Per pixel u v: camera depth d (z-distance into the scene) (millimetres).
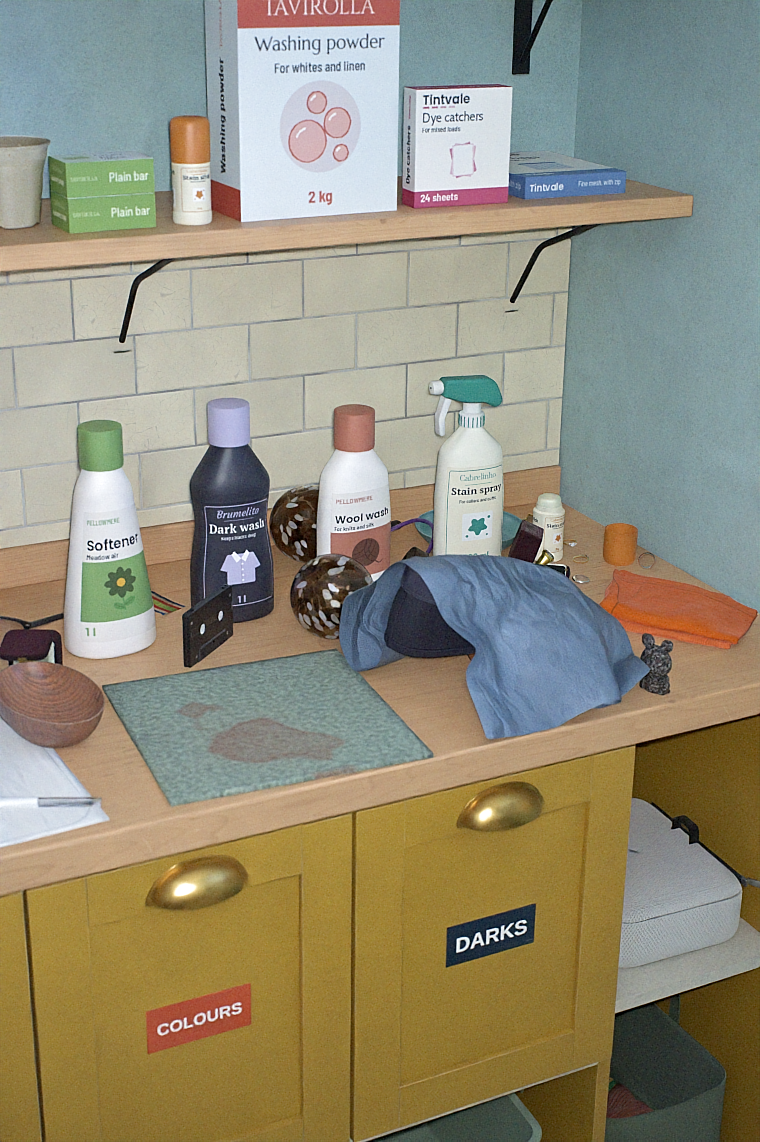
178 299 2026
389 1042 1762
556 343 2296
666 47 2001
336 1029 1723
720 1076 2166
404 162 1887
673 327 2076
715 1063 2175
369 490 1957
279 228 1768
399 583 1798
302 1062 1719
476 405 2027
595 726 1734
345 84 1786
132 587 1847
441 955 1764
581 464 2318
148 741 1667
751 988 2112
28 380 1976
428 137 1857
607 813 1791
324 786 1603
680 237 2035
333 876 1652
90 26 1876
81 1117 1613
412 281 2162
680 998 2266
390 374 2194
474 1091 1846
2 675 1717
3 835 1503
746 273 1933
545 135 2186
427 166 1869
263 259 2058
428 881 1721
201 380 2076
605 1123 1993
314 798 1602
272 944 1657
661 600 1973
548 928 1822
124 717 1715
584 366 2272
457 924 1759
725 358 1992
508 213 1887
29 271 1932
